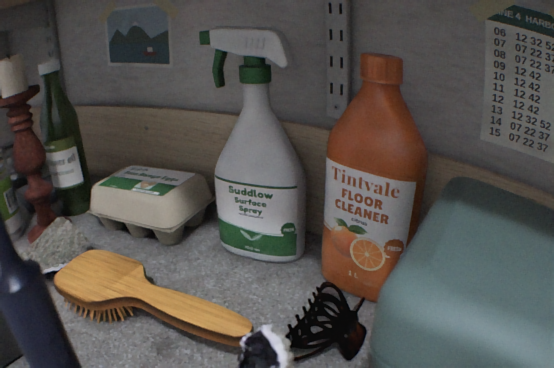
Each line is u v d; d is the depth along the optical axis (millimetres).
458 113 348
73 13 563
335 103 418
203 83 518
